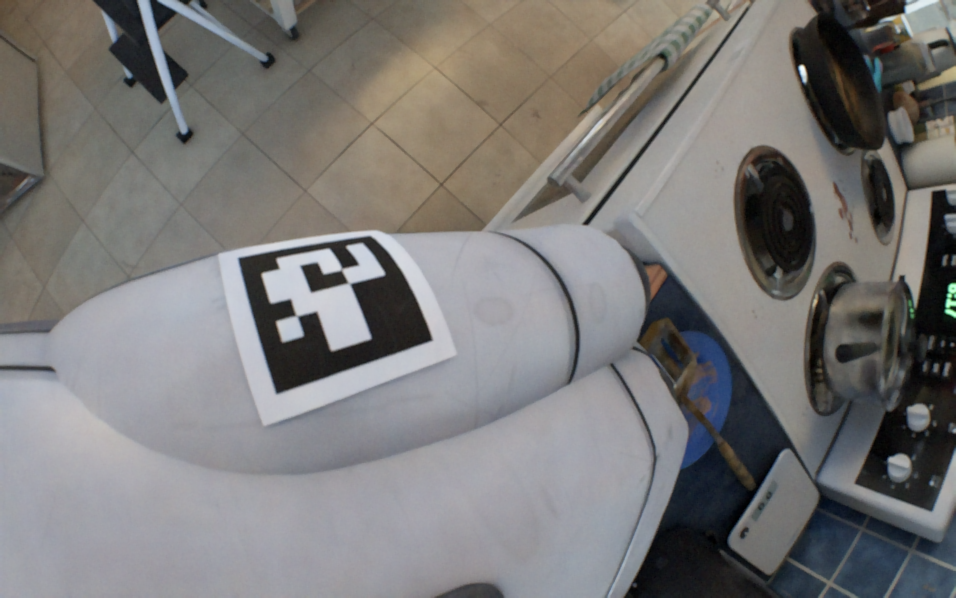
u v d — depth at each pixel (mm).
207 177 1069
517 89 1285
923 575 229
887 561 298
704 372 377
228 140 1080
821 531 437
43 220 910
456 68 1236
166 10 615
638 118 620
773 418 432
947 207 427
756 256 438
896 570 275
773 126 415
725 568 291
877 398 348
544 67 1306
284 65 1107
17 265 881
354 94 1165
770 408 419
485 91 1260
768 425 421
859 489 378
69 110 910
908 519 278
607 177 511
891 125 528
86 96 926
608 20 1368
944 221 427
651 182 371
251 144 1098
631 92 525
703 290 384
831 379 420
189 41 1018
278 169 1122
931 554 237
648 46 673
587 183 583
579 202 539
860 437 428
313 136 1142
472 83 1249
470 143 1254
